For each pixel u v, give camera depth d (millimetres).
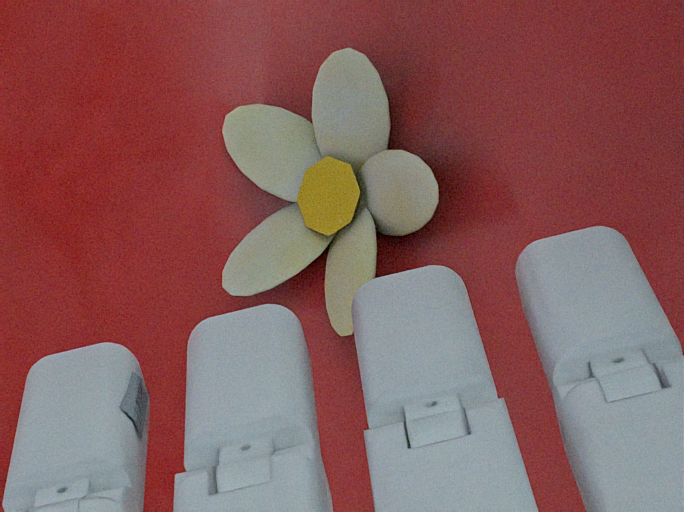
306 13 373
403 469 171
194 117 390
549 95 335
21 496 190
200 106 389
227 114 368
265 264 361
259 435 189
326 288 356
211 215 385
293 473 176
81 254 409
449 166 348
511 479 166
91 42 411
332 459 361
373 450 178
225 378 198
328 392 362
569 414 176
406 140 355
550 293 199
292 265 358
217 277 383
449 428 180
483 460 170
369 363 195
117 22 407
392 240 355
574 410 175
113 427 196
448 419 181
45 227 417
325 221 355
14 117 426
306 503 171
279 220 365
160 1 399
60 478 189
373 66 348
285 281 371
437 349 193
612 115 327
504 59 342
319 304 365
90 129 410
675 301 316
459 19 349
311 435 189
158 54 398
